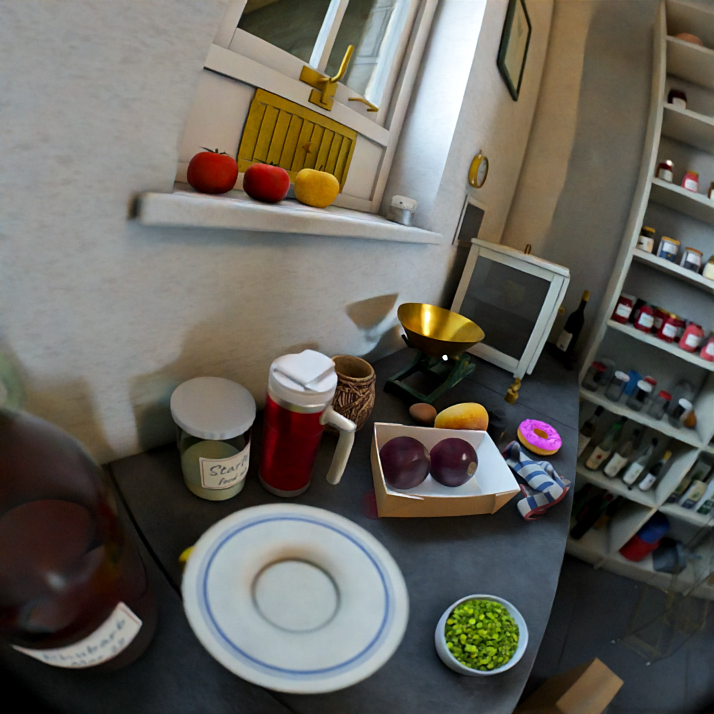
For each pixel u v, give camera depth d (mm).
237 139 476
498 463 437
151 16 187
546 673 429
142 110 226
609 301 1012
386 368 783
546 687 348
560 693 265
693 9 583
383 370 769
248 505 321
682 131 847
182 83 245
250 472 374
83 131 188
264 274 429
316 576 157
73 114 174
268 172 389
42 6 102
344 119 633
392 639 111
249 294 419
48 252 194
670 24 757
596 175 1192
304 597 138
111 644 64
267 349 482
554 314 831
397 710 105
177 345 347
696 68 732
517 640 164
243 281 403
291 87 501
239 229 339
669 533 878
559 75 1225
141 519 237
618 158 1123
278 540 170
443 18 703
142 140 238
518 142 1222
